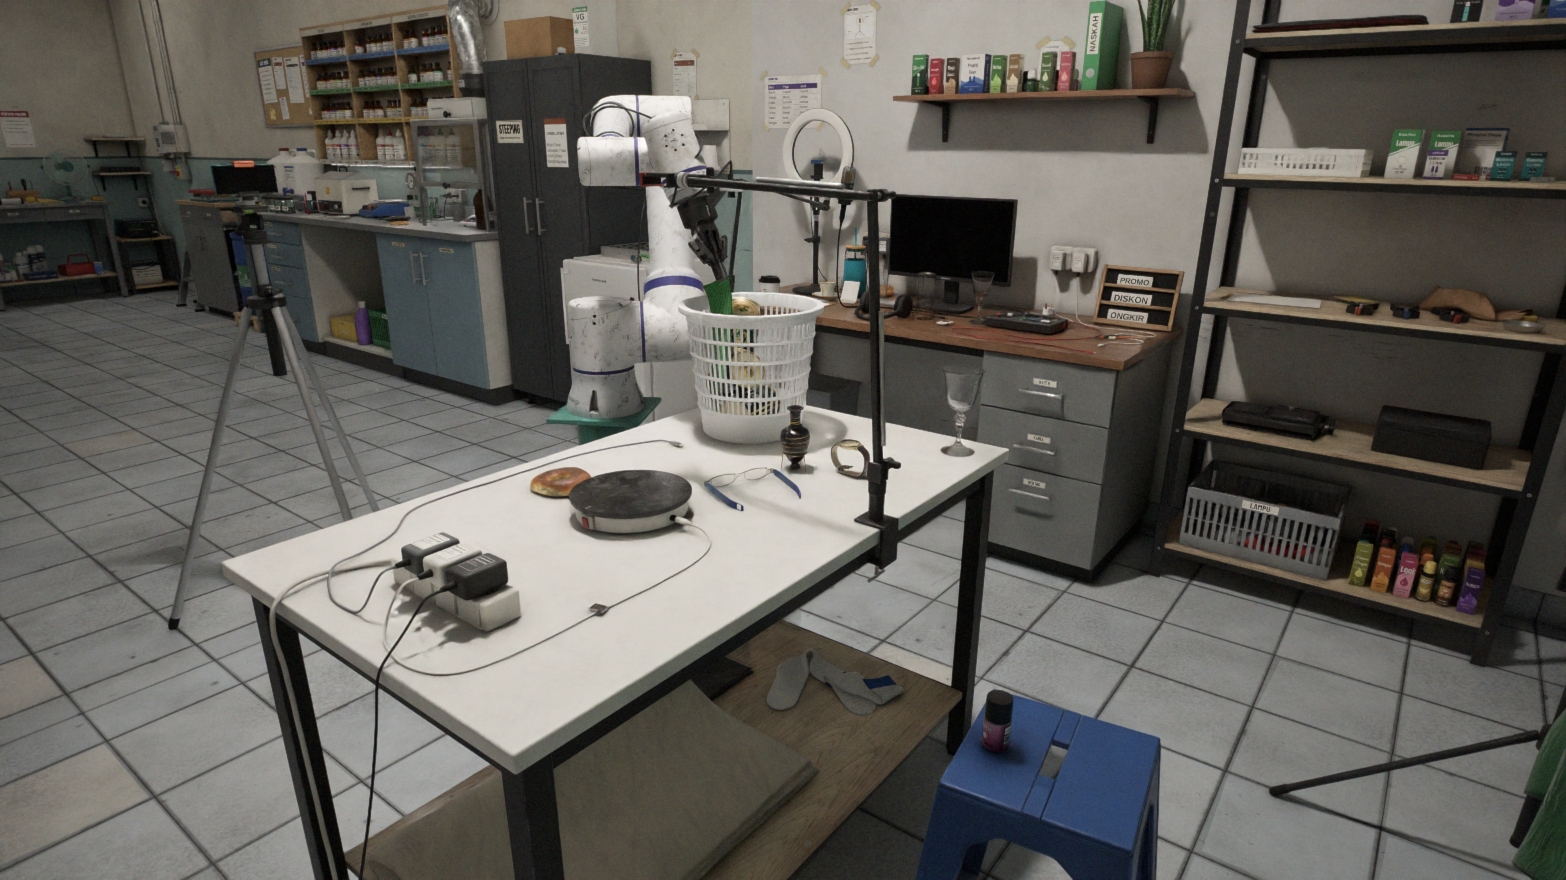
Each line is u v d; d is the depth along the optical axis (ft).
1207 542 9.019
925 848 4.243
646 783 5.295
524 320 14.602
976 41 10.329
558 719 3.043
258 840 5.686
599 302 7.195
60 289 25.866
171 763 6.383
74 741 6.599
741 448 5.796
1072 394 8.588
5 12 23.624
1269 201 8.931
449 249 14.626
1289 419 8.450
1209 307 8.355
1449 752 5.406
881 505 4.614
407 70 16.817
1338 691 7.366
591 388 7.257
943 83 10.707
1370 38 7.084
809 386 11.567
